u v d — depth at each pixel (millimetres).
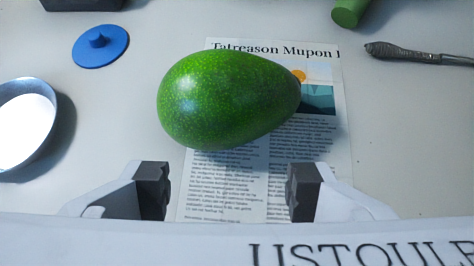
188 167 224
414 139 226
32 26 309
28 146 236
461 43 271
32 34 303
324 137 230
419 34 277
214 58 181
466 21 285
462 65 258
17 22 314
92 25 301
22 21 314
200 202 212
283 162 222
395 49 252
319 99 246
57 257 54
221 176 220
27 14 320
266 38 279
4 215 66
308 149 226
